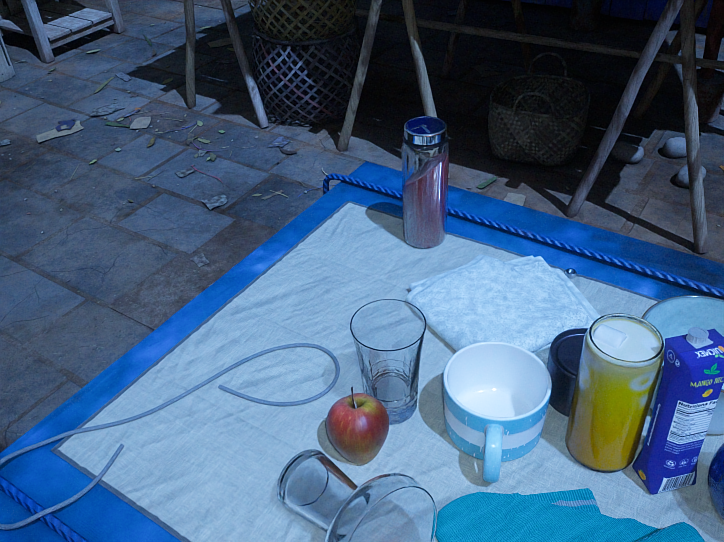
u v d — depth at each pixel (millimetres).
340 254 957
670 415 591
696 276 885
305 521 643
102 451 717
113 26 4064
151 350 830
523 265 885
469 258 936
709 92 2780
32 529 652
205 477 686
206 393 771
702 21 3581
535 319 792
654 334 606
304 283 912
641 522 624
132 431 735
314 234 998
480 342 713
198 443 718
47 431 742
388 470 681
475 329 782
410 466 683
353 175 1121
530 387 715
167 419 745
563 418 719
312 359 805
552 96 2824
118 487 682
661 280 883
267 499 663
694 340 567
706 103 2809
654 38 1926
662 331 758
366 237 986
